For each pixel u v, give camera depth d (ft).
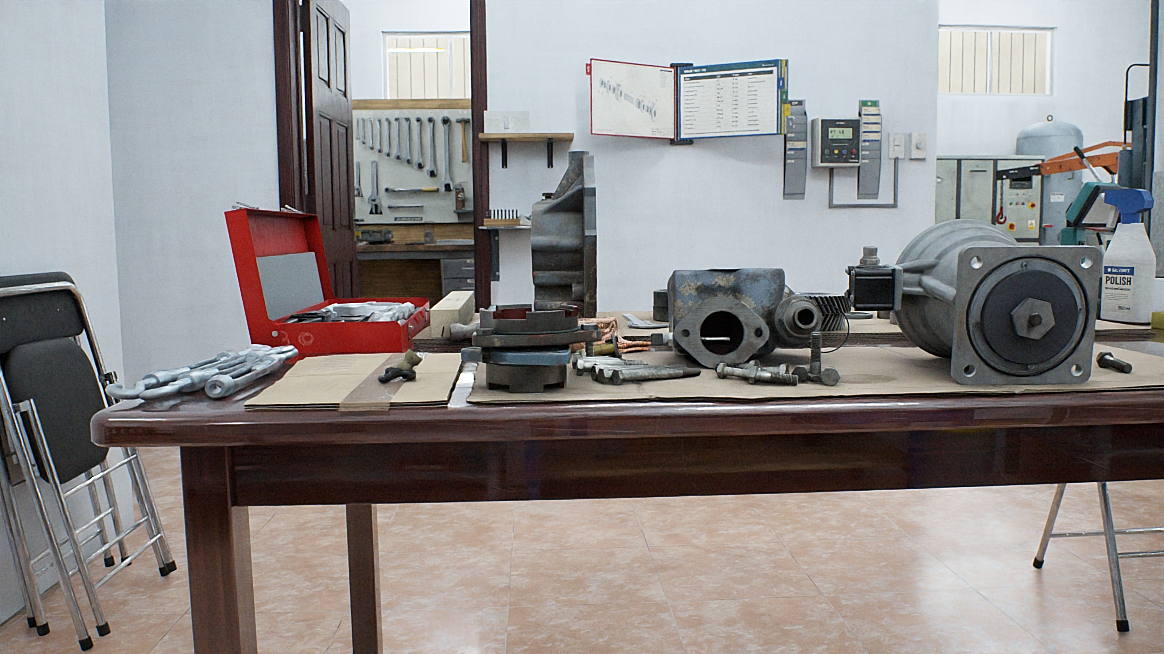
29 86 7.423
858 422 3.018
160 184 12.644
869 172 13.101
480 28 12.614
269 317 4.561
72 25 8.143
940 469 3.307
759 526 9.209
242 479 3.167
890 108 13.107
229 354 3.828
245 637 3.249
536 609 7.231
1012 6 28.719
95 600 6.525
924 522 9.240
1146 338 4.585
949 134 29.042
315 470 3.178
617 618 7.045
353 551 5.838
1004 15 28.736
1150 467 3.355
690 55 12.869
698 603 7.312
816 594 7.453
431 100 20.826
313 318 4.645
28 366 6.599
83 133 8.363
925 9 12.984
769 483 3.275
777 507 9.835
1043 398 3.061
